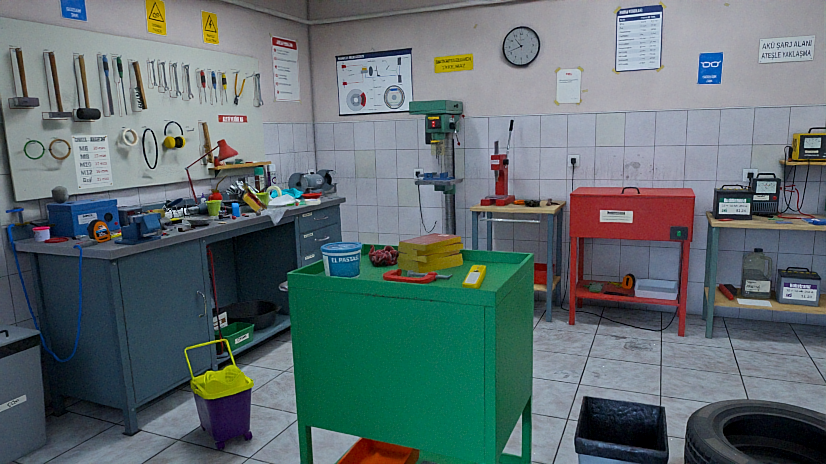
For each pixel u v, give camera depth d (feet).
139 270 8.555
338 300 5.182
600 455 5.757
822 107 11.604
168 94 11.465
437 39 14.584
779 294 11.443
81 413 9.276
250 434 8.296
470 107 14.555
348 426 5.392
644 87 12.867
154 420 8.990
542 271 13.242
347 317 5.176
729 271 12.834
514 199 14.181
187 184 12.187
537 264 14.066
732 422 6.849
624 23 12.787
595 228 12.213
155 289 8.847
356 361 5.222
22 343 7.864
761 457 6.594
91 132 9.947
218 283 12.597
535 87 13.824
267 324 11.914
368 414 5.274
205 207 11.247
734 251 12.723
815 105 11.635
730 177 12.498
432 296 4.794
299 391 5.556
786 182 12.090
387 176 15.840
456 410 4.896
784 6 11.557
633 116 13.065
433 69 14.768
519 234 14.632
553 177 14.034
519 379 5.542
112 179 10.379
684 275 11.704
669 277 13.368
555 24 13.386
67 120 9.530
